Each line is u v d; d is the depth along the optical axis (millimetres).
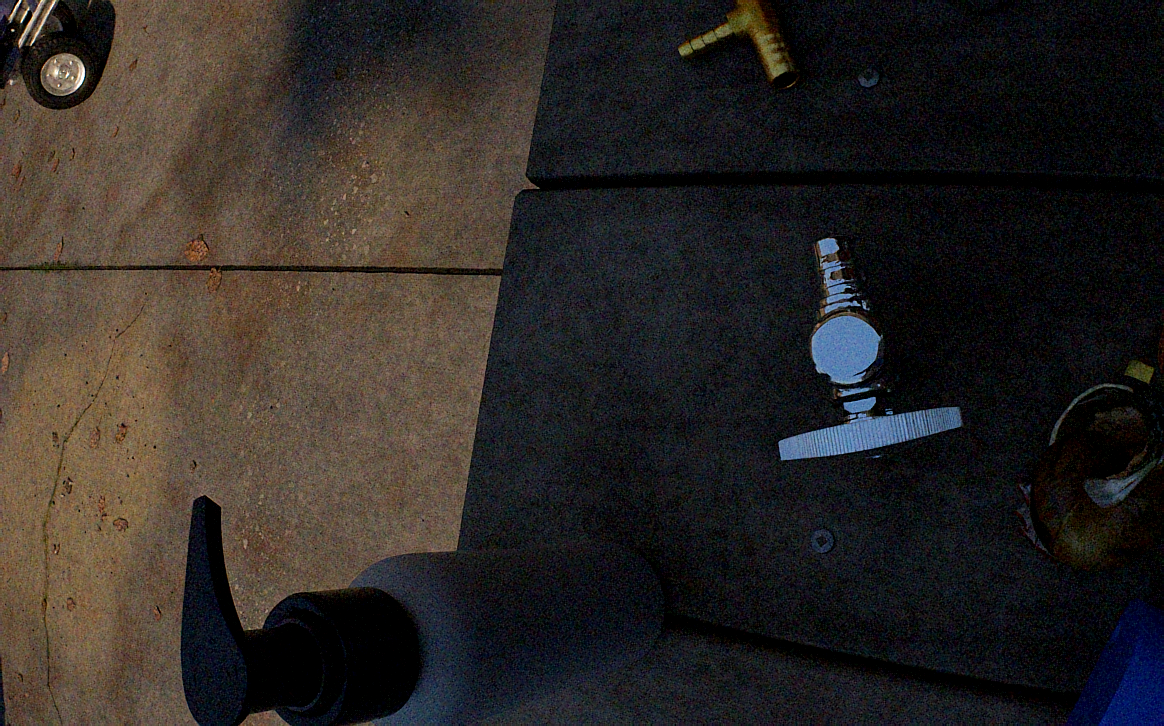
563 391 281
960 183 233
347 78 1618
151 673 1646
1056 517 175
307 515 1456
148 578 1697
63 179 2302
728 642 238
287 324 1573
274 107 1736
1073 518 172
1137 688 145
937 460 215
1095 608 185
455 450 1305
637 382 267
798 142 252
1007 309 211
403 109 1511
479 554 188
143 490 1756
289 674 132
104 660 1758
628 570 233
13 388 2251
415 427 1356
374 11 1618
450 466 1305
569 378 281
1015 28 220
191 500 1650
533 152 306
